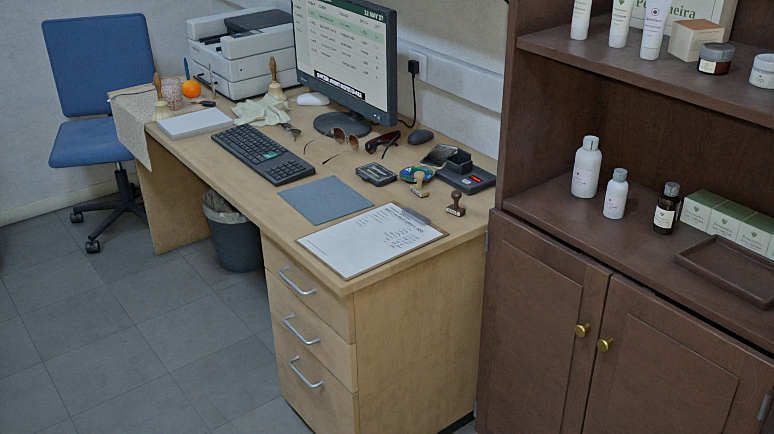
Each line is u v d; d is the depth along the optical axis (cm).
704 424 136.5
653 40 131.2
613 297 145.5
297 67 247.2
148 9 329.8
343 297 163.6
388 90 207.1
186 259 301.9
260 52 253.7
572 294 154.5
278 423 221.4
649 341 141.0
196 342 255.2
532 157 167.5
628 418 152.9
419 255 169.8
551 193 169.5
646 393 146.2
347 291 159.5
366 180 202.6
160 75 346.1
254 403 228.9
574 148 176.6
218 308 272.3
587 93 170.6
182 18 341.3
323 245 172.3
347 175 205.5
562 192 169.9
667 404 142.5
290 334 199.4
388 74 204.6
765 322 126.9
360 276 161.6
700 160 157.6
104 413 226.0
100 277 291.3
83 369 243.8
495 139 213.2
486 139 216.5
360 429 185.5
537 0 146.7
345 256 168.0
